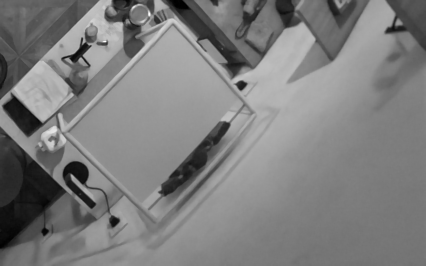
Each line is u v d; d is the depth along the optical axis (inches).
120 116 37.38
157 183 37.18
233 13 49.17
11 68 82.77
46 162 53.26
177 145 37.30
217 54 44.82
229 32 49.09
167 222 37.40
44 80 53.07
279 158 29.45
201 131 37.34
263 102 39.91
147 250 35.83
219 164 38.14
